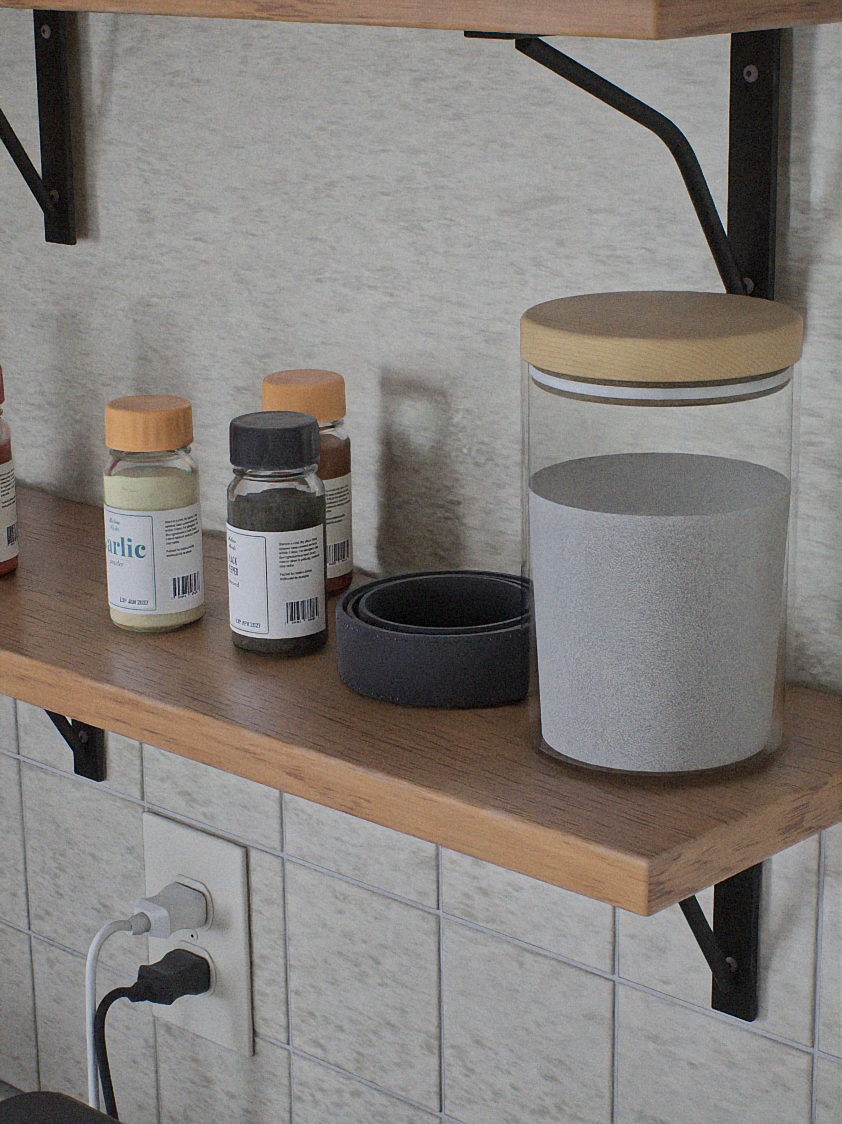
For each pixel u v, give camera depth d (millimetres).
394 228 1164
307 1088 1330
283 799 1297
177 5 936
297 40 1182
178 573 1115
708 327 901
